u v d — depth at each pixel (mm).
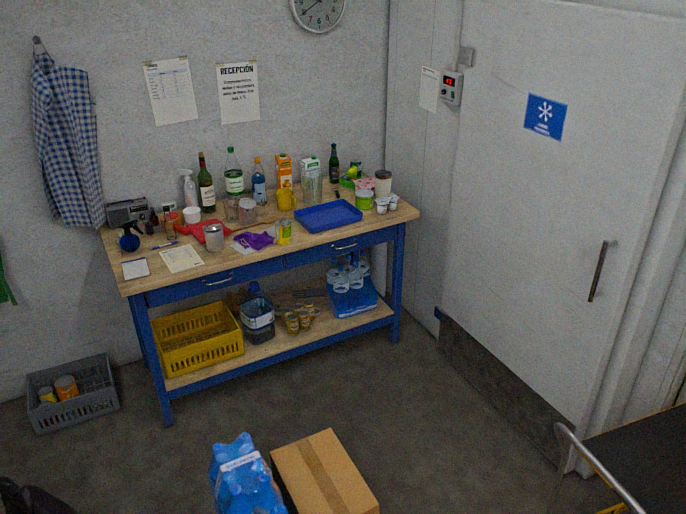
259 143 3016
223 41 2684
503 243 2544
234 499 1632
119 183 2763
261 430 2835
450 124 2780
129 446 2757
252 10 2680
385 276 3703
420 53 2849
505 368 2767
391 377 3151
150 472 2627
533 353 2553
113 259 2529
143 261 2497
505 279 2596
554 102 2085
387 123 3301
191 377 2813
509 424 2855
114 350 3186
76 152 2505
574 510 2442
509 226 2479
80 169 2541
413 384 3103
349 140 3275
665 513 1730
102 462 2677
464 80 2497
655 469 1866
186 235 2703
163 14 2508
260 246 2601
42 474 2623
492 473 2607
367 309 3284
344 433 2814
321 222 2810
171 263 2494
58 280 2845
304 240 2662
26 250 2702
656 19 1672
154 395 3048
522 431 2775
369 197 2896
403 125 3156
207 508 2465
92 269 2903
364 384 3106
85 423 2884
